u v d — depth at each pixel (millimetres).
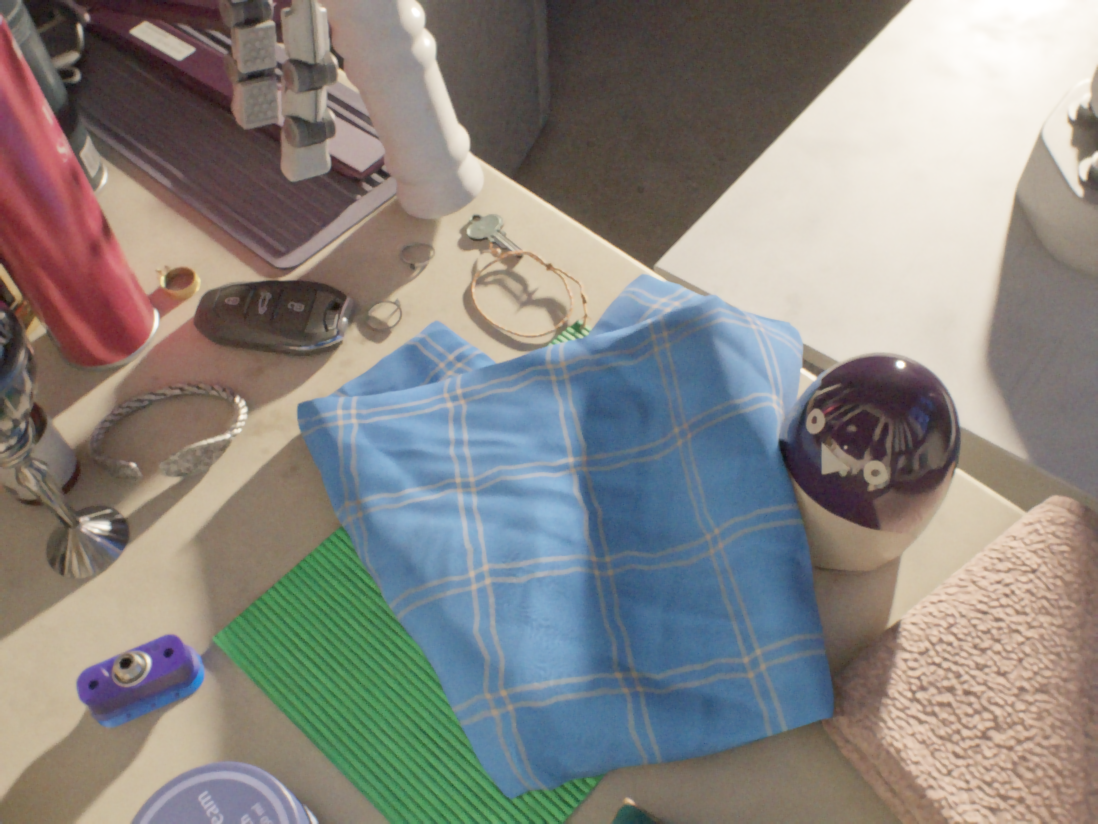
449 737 418
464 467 469
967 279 608
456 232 586
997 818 376
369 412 493
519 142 1681
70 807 410
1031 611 421
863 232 632
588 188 1702
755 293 607
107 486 496
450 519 448
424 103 536
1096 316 588
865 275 612
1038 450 539
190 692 435
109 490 495
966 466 788
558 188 1705
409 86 526
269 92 471
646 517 449
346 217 593
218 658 444
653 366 482
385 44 506
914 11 758
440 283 564
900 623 426
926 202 645
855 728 395
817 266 618
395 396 501
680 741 399
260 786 365
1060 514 448
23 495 481
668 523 445
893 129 685
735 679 405
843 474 398
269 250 580
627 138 1769
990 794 381
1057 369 568
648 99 1827
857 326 590
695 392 457
